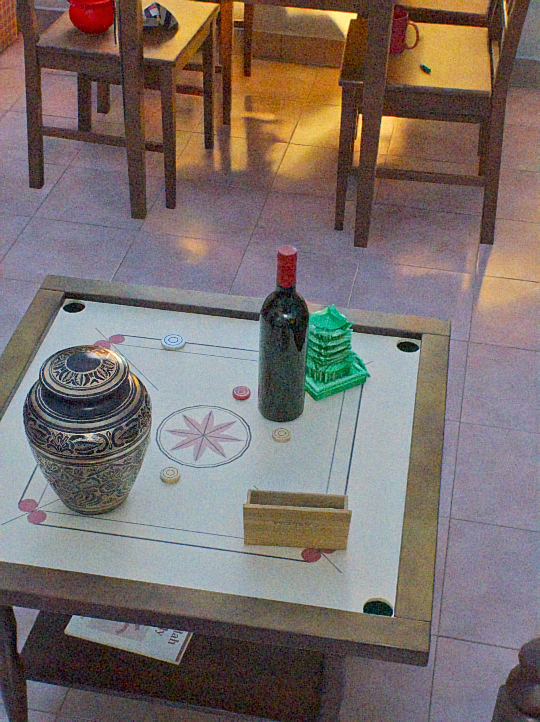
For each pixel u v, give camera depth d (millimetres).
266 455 1801
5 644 1801
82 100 3641
